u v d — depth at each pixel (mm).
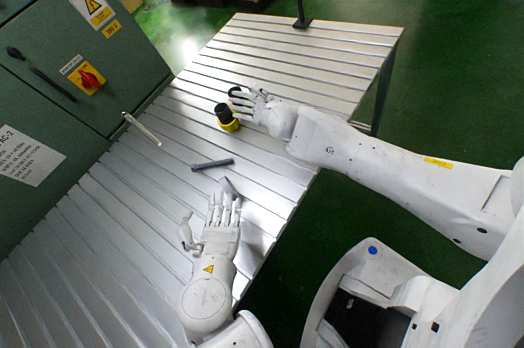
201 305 320
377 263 812
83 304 635
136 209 728
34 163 864
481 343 93
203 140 807
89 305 618
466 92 1443
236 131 769
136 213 736
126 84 1006
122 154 868
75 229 769
